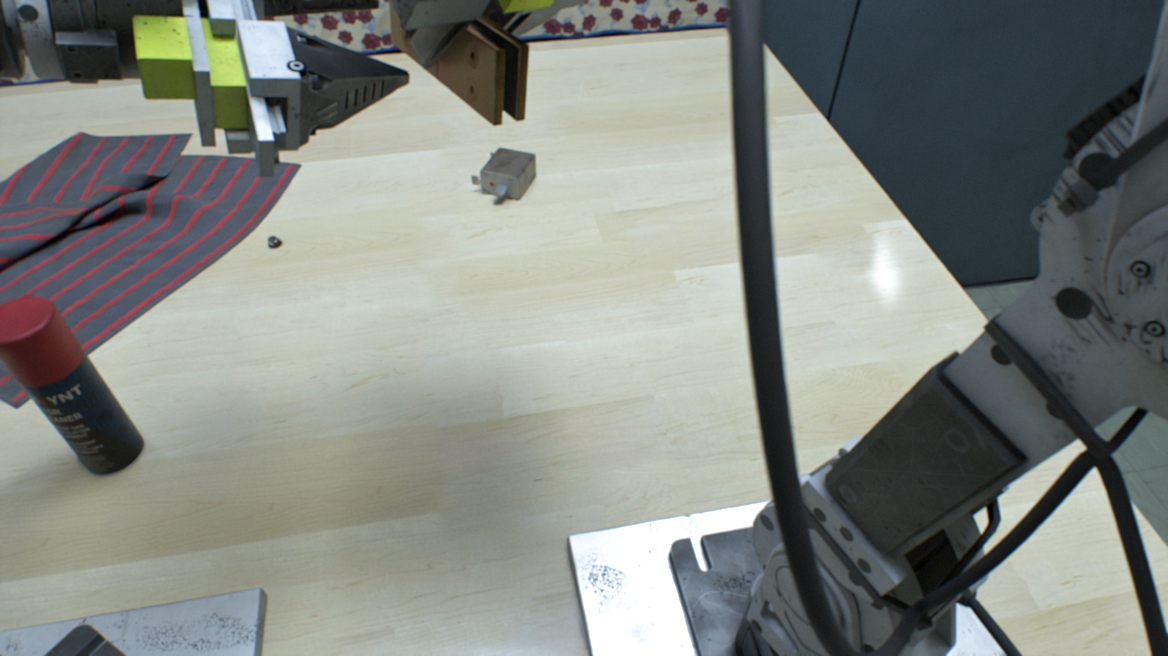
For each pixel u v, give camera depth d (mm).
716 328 683
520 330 678
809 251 761
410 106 953
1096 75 1401
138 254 745
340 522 541
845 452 358
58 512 544
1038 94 1407
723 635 465
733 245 766
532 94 978
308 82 330
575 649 480
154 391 624
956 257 1689
